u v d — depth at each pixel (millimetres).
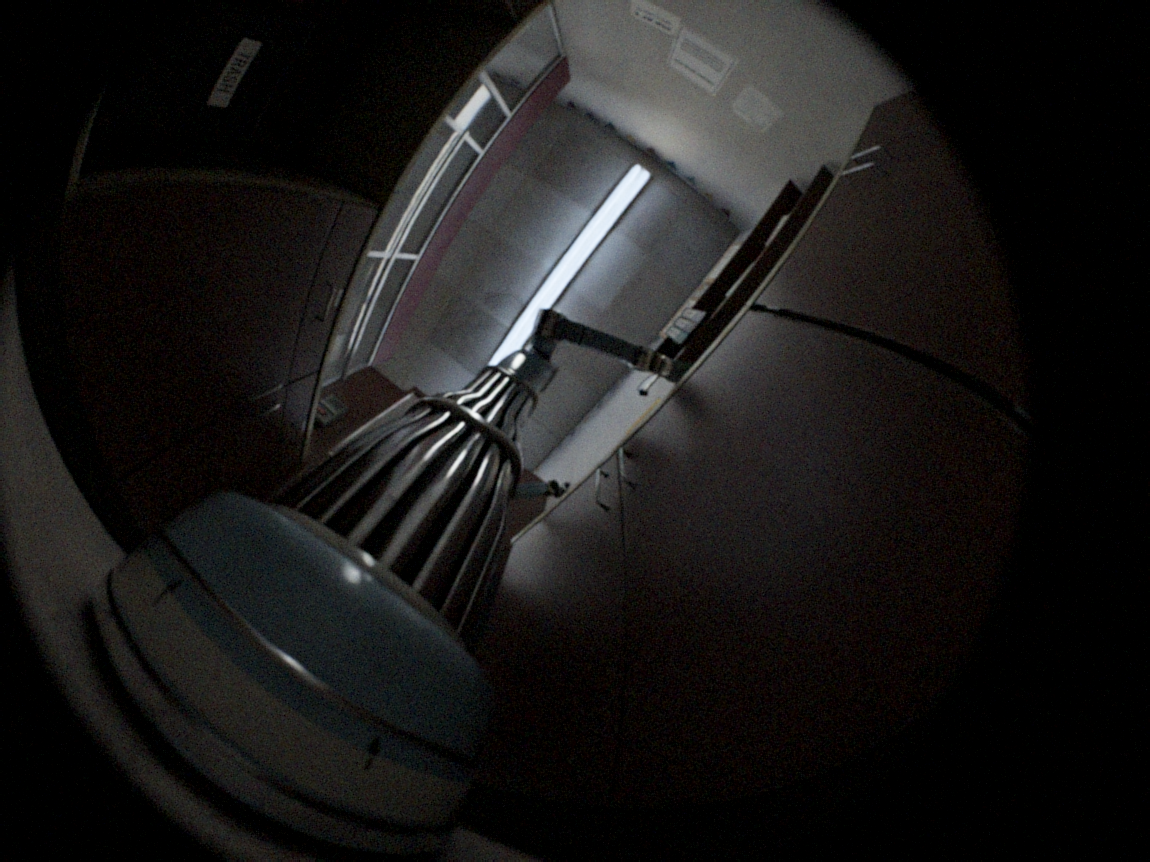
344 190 640
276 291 585
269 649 117
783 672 135
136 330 265
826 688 88
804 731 75
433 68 487
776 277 497
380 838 55
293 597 154
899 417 145
